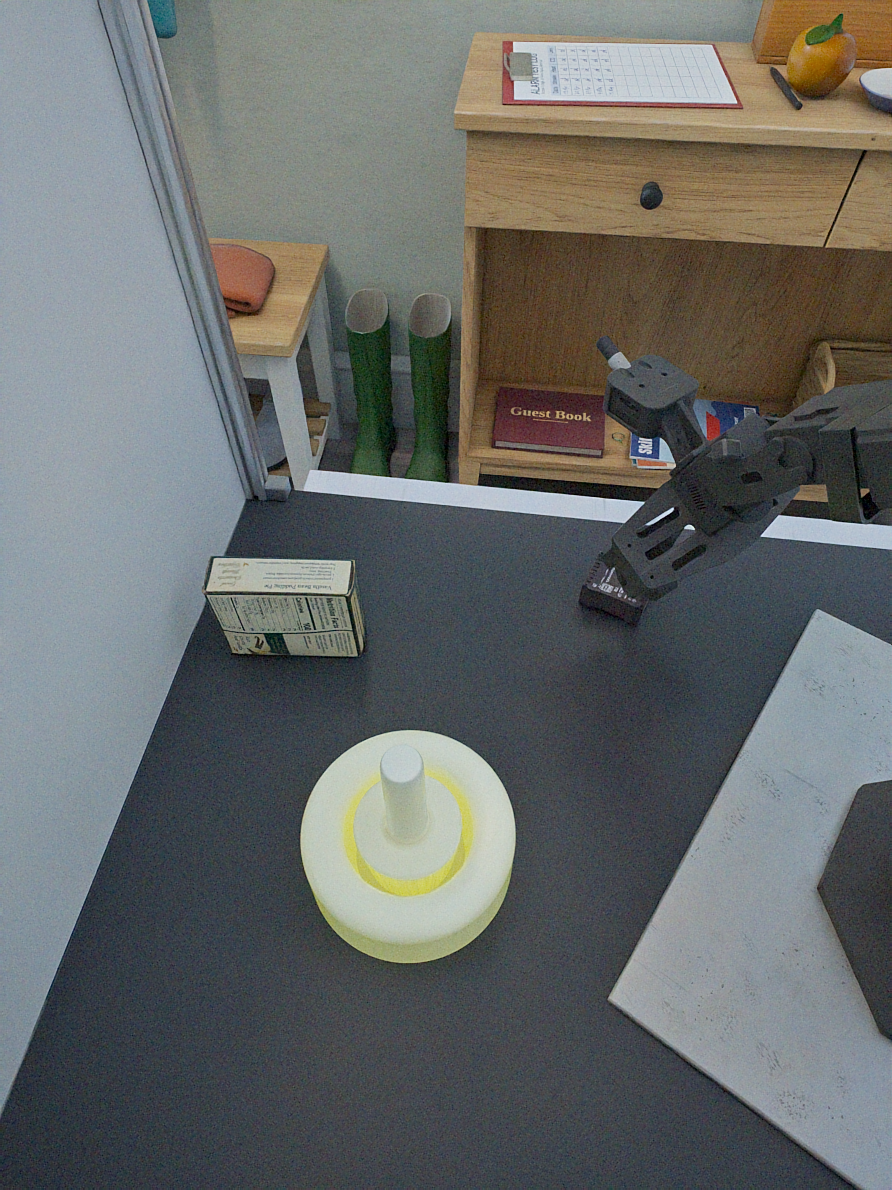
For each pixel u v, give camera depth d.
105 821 0.519
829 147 0.985
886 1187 0.406
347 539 0.692
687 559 0.506
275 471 1.608
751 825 0.524
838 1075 0.436
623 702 0.591
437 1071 0.445
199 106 1.337
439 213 1.439
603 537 0.692
